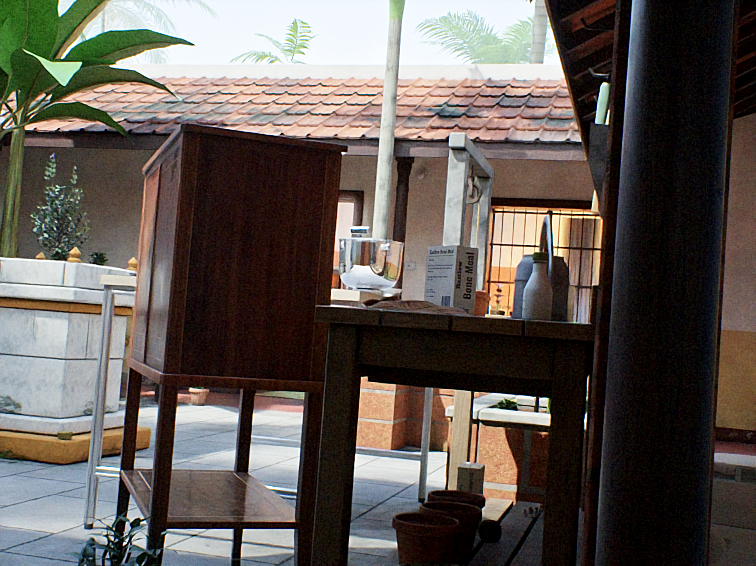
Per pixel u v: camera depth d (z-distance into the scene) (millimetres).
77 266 4932
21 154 8558
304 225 2359
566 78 5284
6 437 4842
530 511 3013
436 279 2349
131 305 5457
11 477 4334
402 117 8593
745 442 8852
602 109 2327
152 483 2240
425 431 4467
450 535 2124
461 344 1880
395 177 9859
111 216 10649
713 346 1121
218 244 2289
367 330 1930
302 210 2359
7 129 8290
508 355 1855
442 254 2337
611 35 5306
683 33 1119
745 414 8868
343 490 1904
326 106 9087
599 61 5347
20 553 3026
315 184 2371
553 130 7952
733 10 1159
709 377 1114
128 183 10623
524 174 9528
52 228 5236
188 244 2264
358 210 9923
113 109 9372
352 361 1917
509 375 1852
